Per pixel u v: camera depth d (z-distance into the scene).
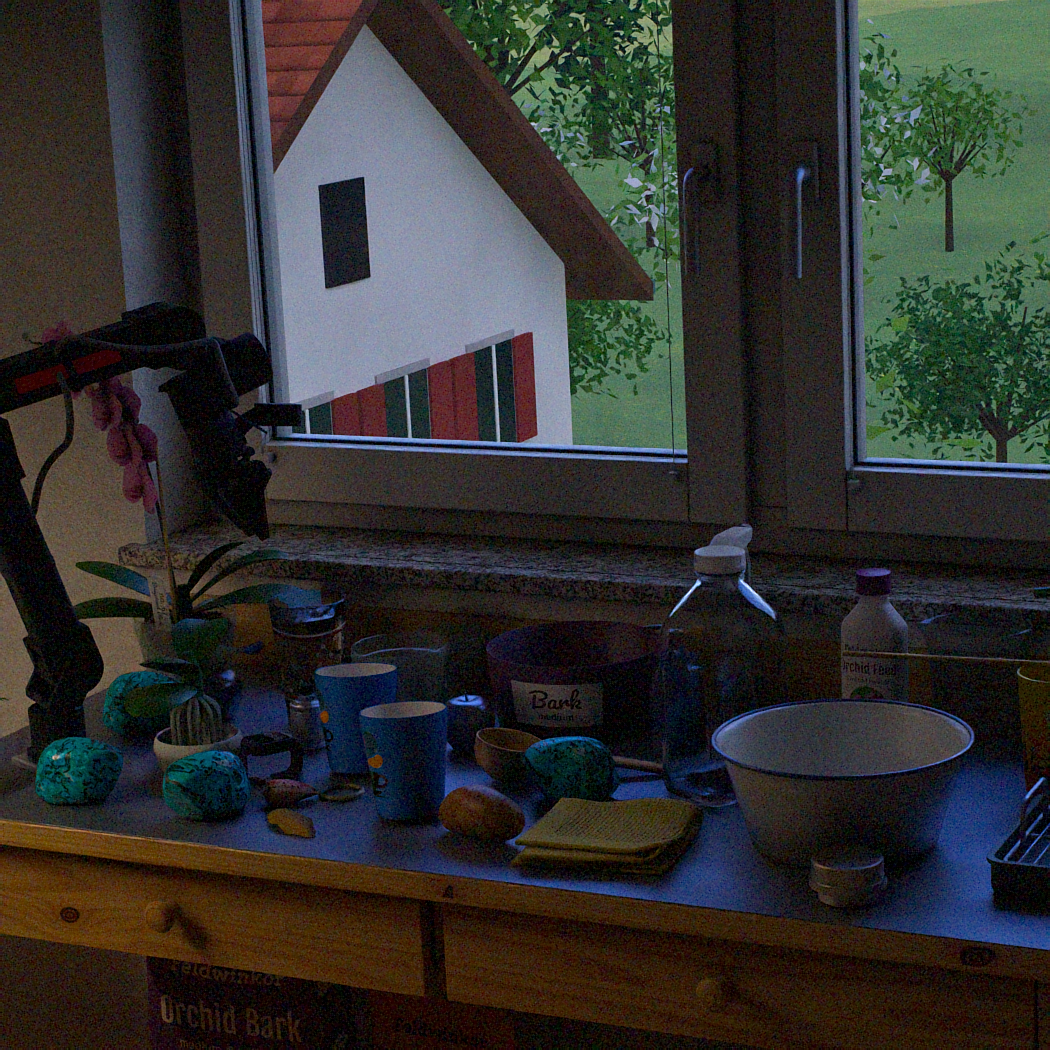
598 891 2.389
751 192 2.952
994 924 2.260
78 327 3.248
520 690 2.823
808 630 2.900
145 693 2.700
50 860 2.710
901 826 2.389
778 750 2.564
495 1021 2.953
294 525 3.336
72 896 2.708
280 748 2.742
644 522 3.111
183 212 3.298
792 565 2.986
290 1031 3.015
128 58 3.181
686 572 2.979
